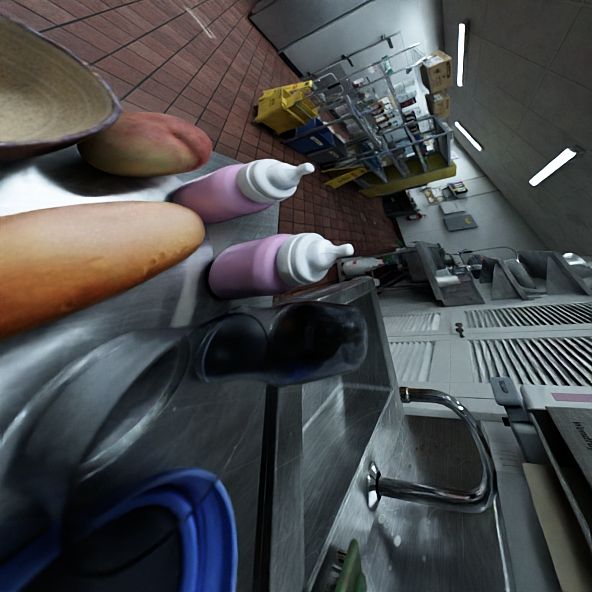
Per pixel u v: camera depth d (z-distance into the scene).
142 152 0.150
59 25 0.869
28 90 0.134
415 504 0.283
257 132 1.773
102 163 0.146
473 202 4.514
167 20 1.441
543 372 0.546
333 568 0.209
